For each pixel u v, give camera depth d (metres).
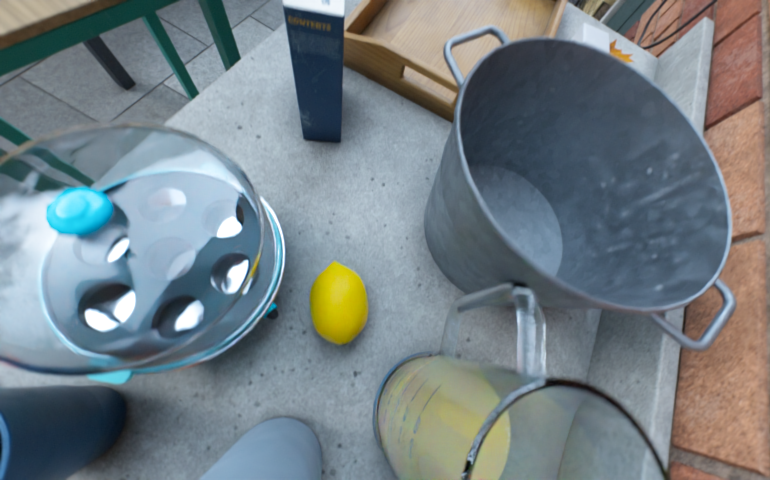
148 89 1.333
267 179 0.363
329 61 0.285
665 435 0.275
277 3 1.664
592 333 0.394
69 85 1.261
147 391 0.272
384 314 0.342
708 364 0.285
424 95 0.434
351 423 0.300
